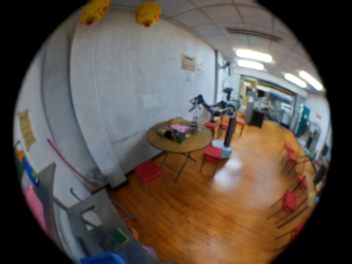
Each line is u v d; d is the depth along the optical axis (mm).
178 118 1837
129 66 1073
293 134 2718
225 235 708
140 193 1391
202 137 1359
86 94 729
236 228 748
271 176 1319
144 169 1266
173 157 2158
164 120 1953
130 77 1160
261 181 1310
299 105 2068
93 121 894
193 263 426
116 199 1236
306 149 706
